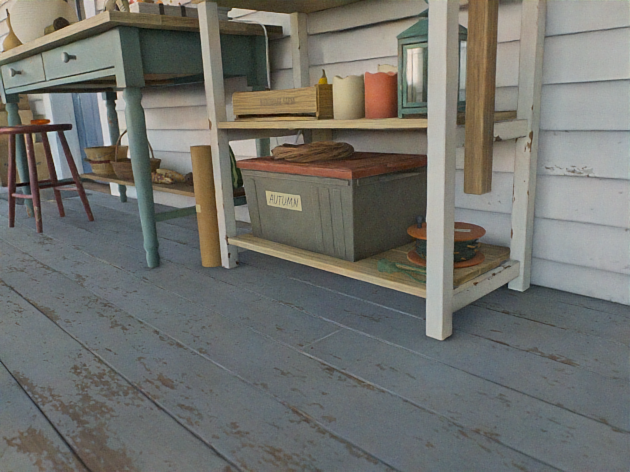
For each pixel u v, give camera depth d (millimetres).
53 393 936
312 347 1066
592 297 1256
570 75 1187
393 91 1126
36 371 1020
